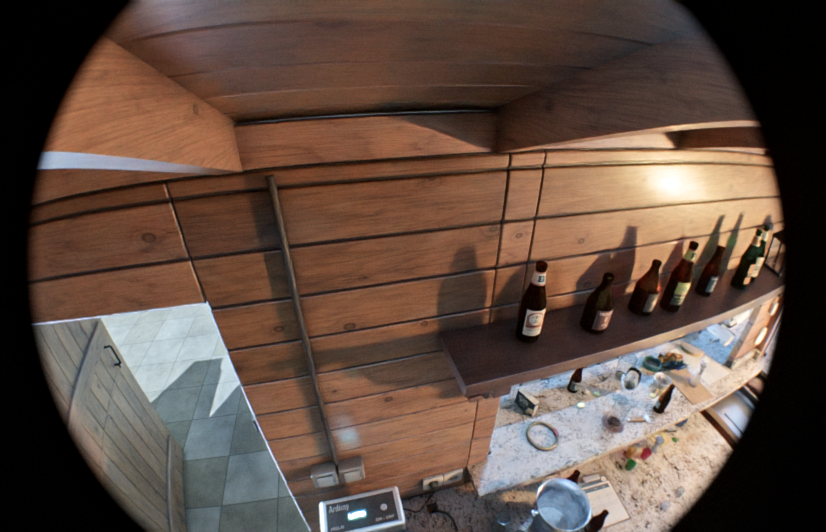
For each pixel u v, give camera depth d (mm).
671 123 312
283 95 444
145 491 1529
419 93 507
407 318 845
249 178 599
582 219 831
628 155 774
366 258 736
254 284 700
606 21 261
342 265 730
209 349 3398
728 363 1613
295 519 1968
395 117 612
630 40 305
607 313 823
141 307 660
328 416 951
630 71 347
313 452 1017
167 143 302
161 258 625
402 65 370
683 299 907
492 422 1172
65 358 1231
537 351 817
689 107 287
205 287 676
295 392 875
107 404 1498
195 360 3248
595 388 1604
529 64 390
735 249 1087
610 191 811
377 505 1020
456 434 1151
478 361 794
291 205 642
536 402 1456
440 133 646
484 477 1245
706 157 841
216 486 2131
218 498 2054
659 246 956
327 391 901
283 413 904
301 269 711
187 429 2533
